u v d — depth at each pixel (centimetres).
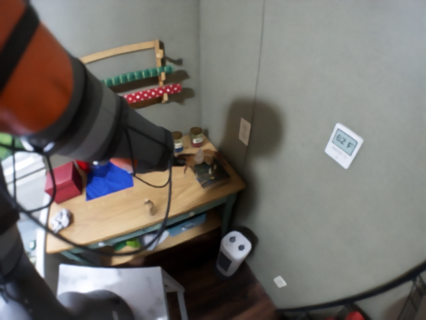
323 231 45.7
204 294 99.5
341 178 36.8
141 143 28.9
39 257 44.6
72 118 15.1
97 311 25.6
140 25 64.8
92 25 53.1
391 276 19.5
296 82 41.9
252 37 49.6
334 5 20.9
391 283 17.8
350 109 29.8
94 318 22.4
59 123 13.4
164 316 38.3
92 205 72.1
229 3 50.7
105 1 48.2
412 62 11.5
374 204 27.8
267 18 40.2
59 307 14.5
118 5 52.8
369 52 19.9
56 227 56.9
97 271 47.2
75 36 51.8
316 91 37.0
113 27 59.1
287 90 46.0
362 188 31.0
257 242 92.6
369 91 23.8
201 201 77.0
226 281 107.3
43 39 6.9
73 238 57.0
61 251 56.7
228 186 83.8
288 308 73.4
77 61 14.4
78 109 15.3
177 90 87.2
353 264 33.8
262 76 53.3
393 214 22.4
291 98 45.7
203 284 105.7
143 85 85.8
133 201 75.9
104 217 67.8
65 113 13.6
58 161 83.0
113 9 53.0
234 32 56.4
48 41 7.6
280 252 72.3
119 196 77.6
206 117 108.3
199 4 68.5
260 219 82.9
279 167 60.2
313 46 32.1
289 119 49.2
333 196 40.3
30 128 9.9
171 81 92.0
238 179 87.3
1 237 7.4
